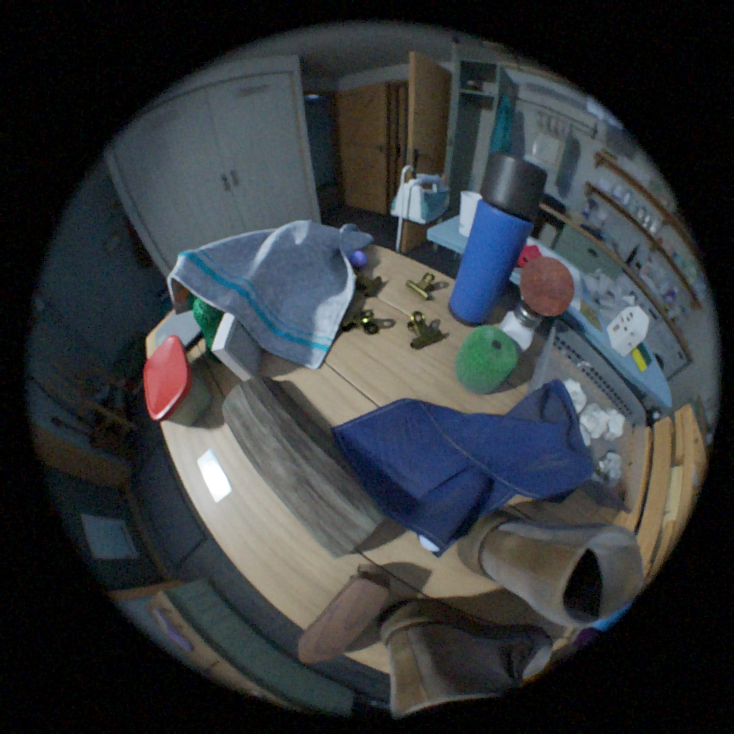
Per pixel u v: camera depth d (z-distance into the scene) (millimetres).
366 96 1030
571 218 827
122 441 814
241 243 235
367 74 750
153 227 765
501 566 98
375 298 359
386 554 176
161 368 220
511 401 260
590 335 315
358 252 378
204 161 724
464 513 163
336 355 302
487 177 145
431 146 1078
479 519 174
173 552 617
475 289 261
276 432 202
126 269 1002
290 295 326
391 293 365
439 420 243
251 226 1521
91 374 798
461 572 156
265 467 190
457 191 1539
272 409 220
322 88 956
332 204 2911
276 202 1533
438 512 170
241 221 1405
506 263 208
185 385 205
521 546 97
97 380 878
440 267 1830
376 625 122
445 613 114
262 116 707
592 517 150
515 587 73
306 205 1804
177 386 204
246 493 207
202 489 202
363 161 1971
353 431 248
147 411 1139
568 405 215
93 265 576
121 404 976
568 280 165
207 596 437
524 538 102
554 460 162
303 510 167
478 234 203
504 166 117
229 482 212
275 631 463
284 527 189
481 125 916
